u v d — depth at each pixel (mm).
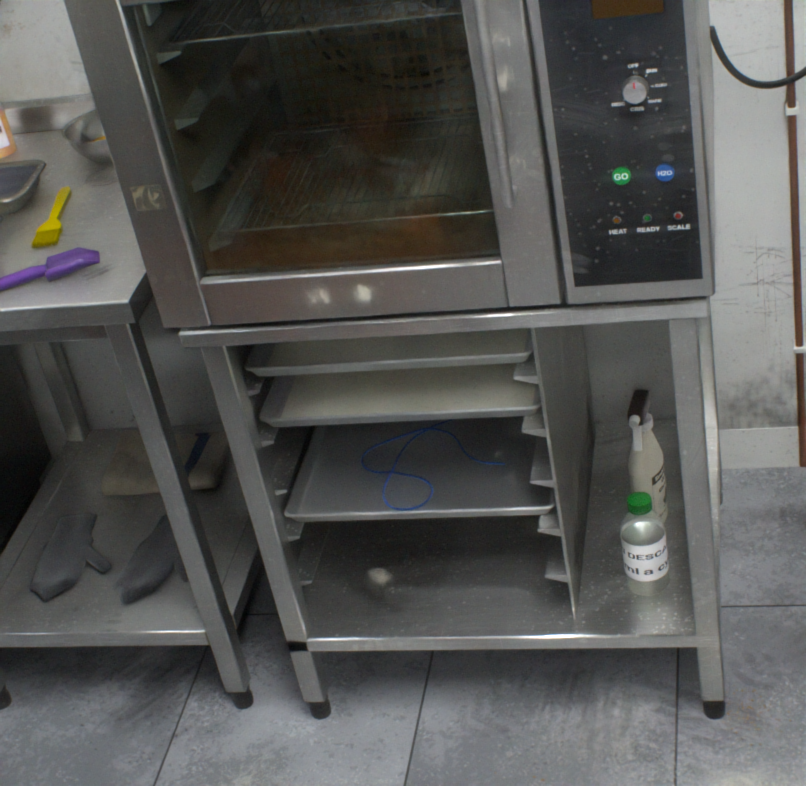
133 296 2283
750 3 2573
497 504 2514
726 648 2708
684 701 2620
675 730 2570
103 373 3257
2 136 2802
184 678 2884
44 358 3163
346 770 2619
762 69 2636
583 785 2503
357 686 2787
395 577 2716
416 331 2189
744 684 2629
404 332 2193
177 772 2683
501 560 2705
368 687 2780
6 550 2984
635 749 2549
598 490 2826
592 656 2749
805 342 2920
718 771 2480
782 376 2989
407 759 2616
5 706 2897
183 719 2792
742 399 3035
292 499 2589
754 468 3122
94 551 2905
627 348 3009
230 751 2704
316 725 2721
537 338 2252
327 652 2877
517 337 2365
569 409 2585
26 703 2901
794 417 3040
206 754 2708
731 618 2770
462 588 2660
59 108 2869
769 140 2709
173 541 2887
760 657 2676
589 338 3010
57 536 2965
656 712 2610
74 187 2653
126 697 2867
